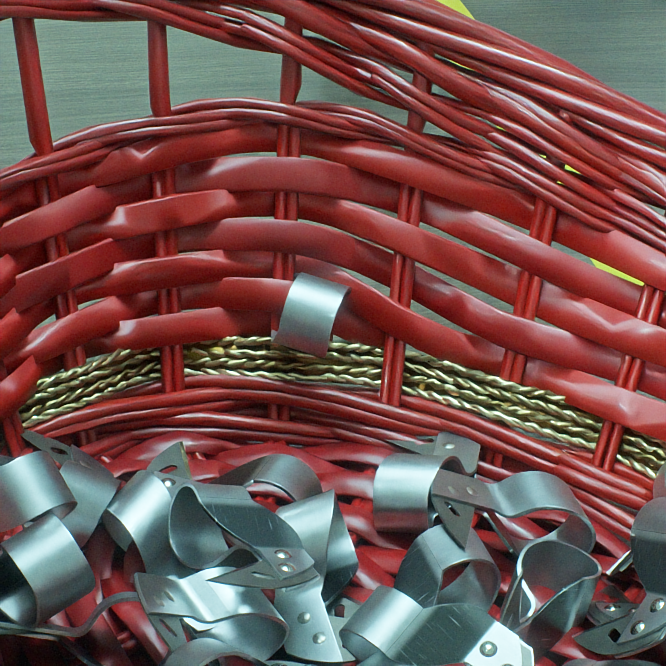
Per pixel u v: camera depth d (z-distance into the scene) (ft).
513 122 1.595
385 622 1.332
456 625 1.342
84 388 1.587
